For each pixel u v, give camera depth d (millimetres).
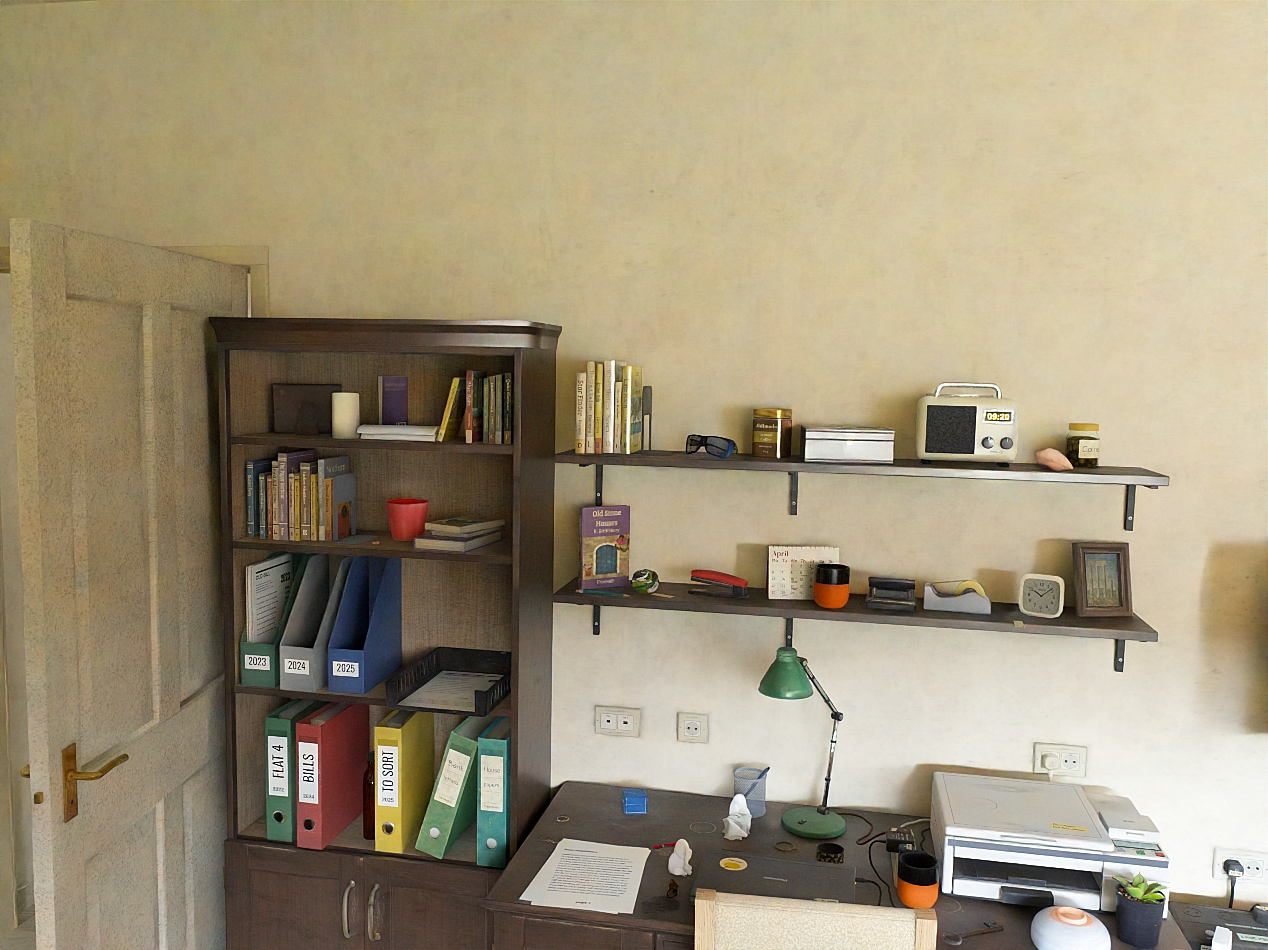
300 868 2664
